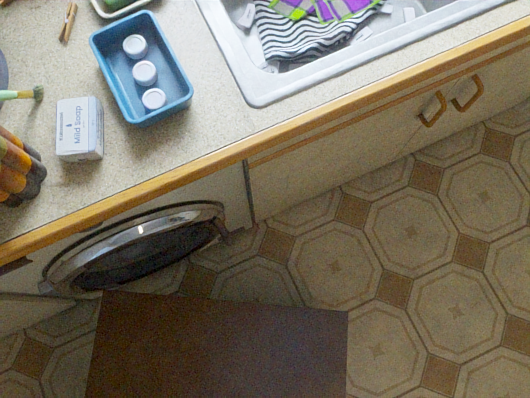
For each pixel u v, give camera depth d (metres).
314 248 1.534
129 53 0.694
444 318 1.460
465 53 0.700
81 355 1.463
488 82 1.069
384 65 0.698
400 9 0.922
